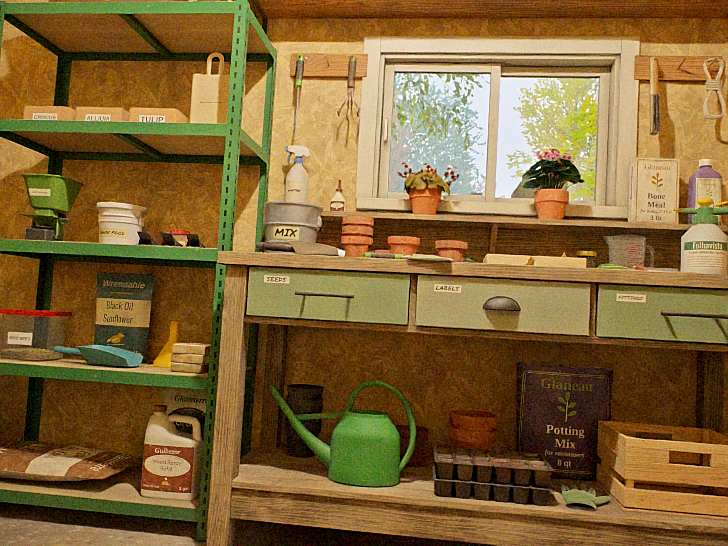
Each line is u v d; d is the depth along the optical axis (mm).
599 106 2345
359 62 2381
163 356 2202
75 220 2500
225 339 1813
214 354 1978
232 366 1805
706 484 1690
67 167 2520
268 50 2331
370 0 2267
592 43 2285
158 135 2193
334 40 2421
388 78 2419
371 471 1798
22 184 2539
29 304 2500
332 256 1774
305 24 2439
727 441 1830
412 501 1720
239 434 1832
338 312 1770
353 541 2021
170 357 2198
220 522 1779
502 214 2269
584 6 2221
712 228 1898
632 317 1674
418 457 2074
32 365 2052
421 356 2299
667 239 2202
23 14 2223
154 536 1965
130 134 2201
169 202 2457
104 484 2148
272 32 2453
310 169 2398
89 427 2435
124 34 2341
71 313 2279
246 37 2063
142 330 2305
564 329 1693
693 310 1656
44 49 2568
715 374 2111
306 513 1761
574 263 1911
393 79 2416
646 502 1705
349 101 2322
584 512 1678
